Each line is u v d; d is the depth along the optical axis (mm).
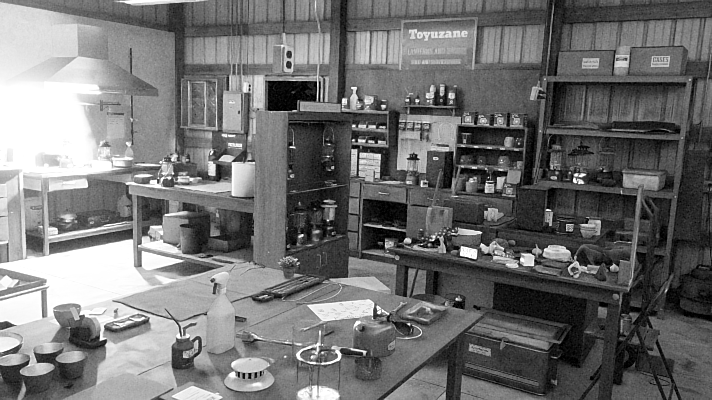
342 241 5703
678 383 4057
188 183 6360
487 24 6473
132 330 2283
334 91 7390
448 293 4826
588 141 6112
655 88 5756
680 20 5595
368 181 6867
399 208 7249
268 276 3073
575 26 6060
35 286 3635
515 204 6014
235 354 2100
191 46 8769
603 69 5477
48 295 5311
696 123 5615
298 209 5322
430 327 2442
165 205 8363
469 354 3994
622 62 5348
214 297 2700
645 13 5700
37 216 6949
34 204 6922
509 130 6460
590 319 4394
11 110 6817
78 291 5451
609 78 5357
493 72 6483
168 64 8631
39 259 6471
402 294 4160
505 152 6508
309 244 5355
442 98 6744
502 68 6441
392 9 7067
